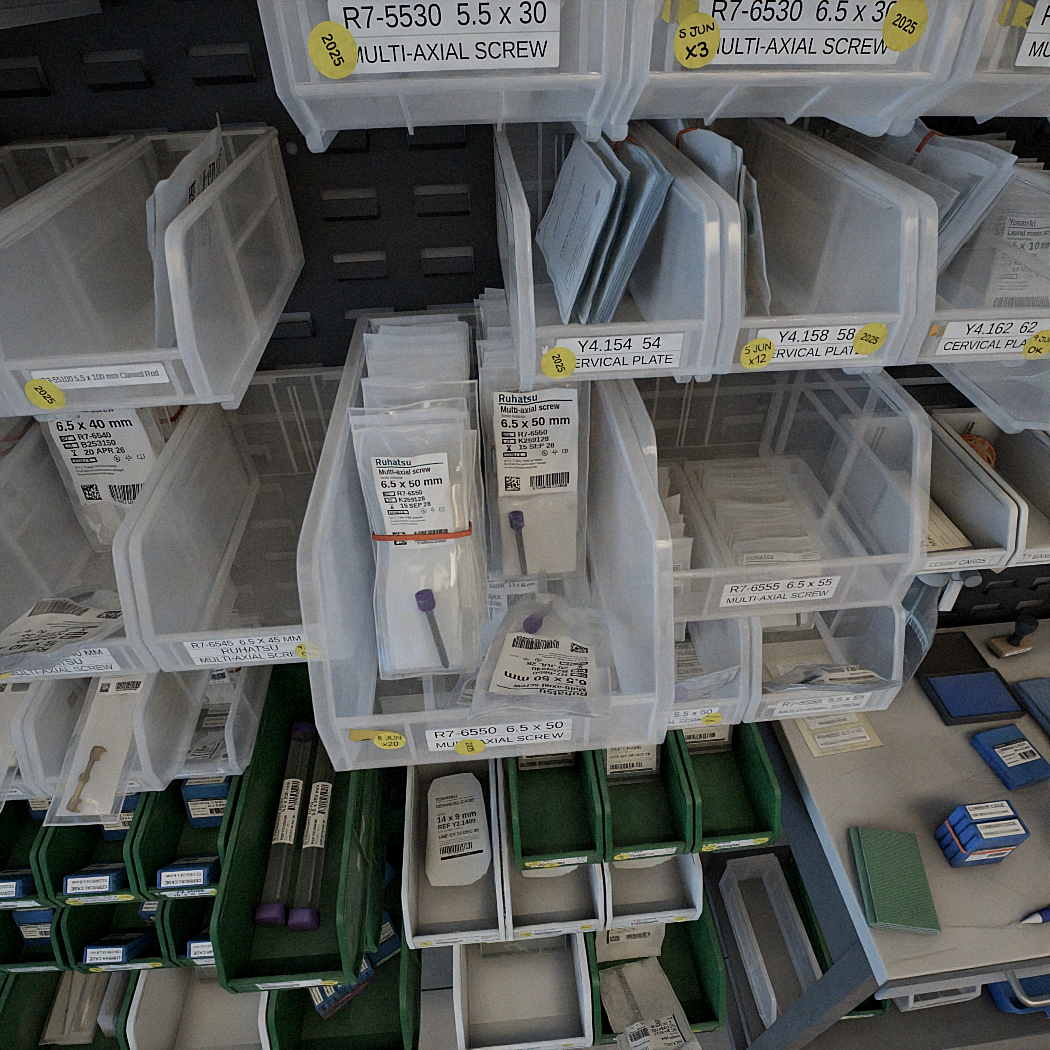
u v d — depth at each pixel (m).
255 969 0.723
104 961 0.865
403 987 0.978
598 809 0.750
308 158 0.509
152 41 0.450
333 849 0.830
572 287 0.422
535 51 0.253
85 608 0.498
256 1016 1.082
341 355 0.620
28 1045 0.996
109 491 0.563
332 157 0.510
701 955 1.082
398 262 0.568
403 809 1.189
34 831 0.822
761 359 0.352
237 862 0.727
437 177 0.526
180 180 0.367
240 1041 1.055
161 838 0.771
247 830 0.762
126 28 0.443
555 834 0.817
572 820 0.830
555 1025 1.063
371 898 0.938
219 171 0.470
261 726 0.834
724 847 0.784
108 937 0.910
